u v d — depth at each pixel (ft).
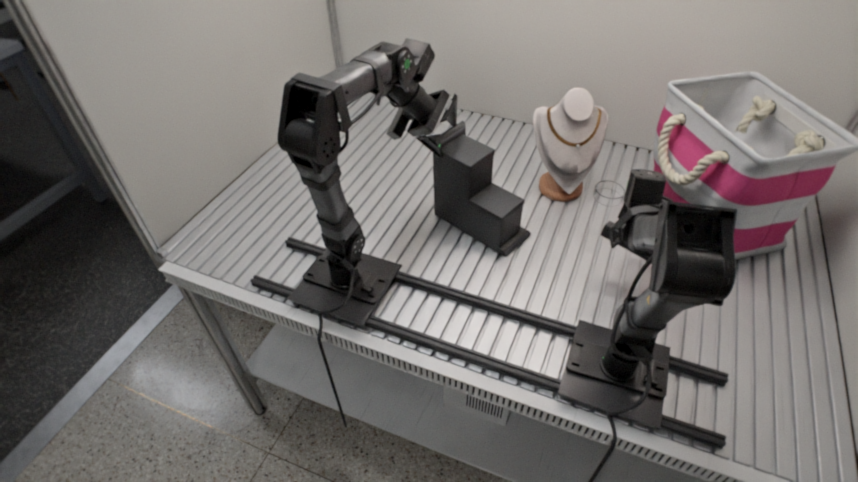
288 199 4.458
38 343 6.752
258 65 4.514
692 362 3.199
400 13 4.998
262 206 4.445
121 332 6.877
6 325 6.966
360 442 5.795
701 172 3.514
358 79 2.773
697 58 4.208
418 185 4.588
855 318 3.276
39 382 6.332
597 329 3.362
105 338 6.808
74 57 2.981
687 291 2.061
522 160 4.835
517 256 3.954
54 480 5.471
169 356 6.607
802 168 3.321
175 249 4.039
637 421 2.918
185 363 6.532
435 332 3.462
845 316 3.408
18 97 11.651
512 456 4.889
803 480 2.735
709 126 3.502
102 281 7.534
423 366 3.289
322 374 5.534
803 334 3.465
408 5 4.906
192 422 5.964
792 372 3.219
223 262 3.933
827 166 3.365
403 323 3.516
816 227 4.172
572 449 4.930
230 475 5.530
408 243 4.077
